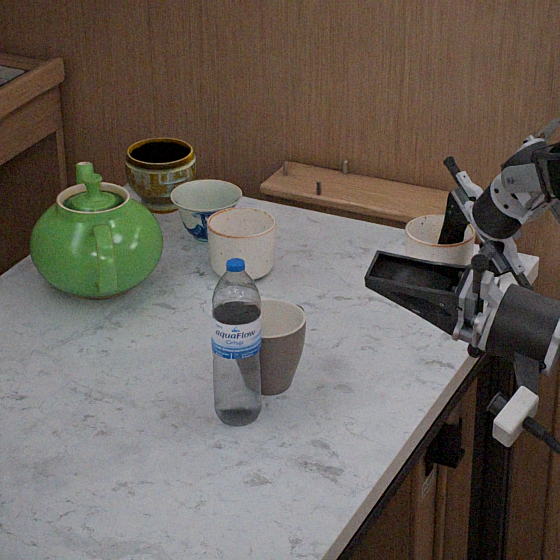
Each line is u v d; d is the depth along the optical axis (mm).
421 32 1950
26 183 2335
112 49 2179
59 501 1424
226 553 1354
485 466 1966
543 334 1119
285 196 2041
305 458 1481
